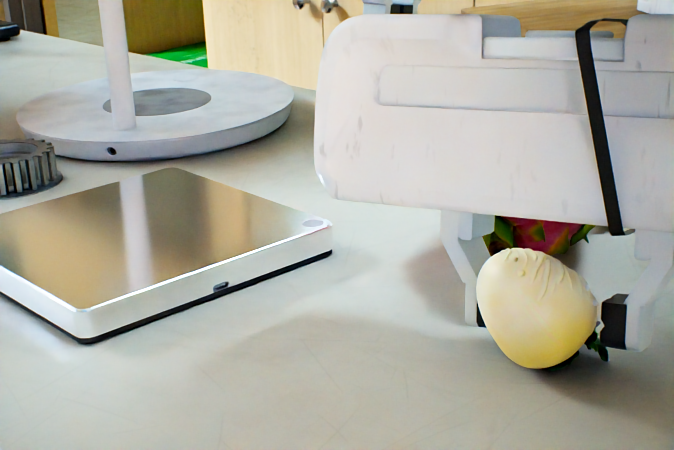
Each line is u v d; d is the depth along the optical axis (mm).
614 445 375
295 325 472
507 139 412
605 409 398
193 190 594
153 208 570
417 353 444
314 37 2358
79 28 6372
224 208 565
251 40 2508
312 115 790
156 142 692
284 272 527
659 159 384
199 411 408
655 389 409
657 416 392
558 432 385
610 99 393
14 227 552
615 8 1139
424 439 384
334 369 434
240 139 719
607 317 412
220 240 524
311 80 2402
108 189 602
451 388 416
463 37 411
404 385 420
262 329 470
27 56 1027
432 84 428
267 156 702
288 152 708
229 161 696
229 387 424
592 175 397
